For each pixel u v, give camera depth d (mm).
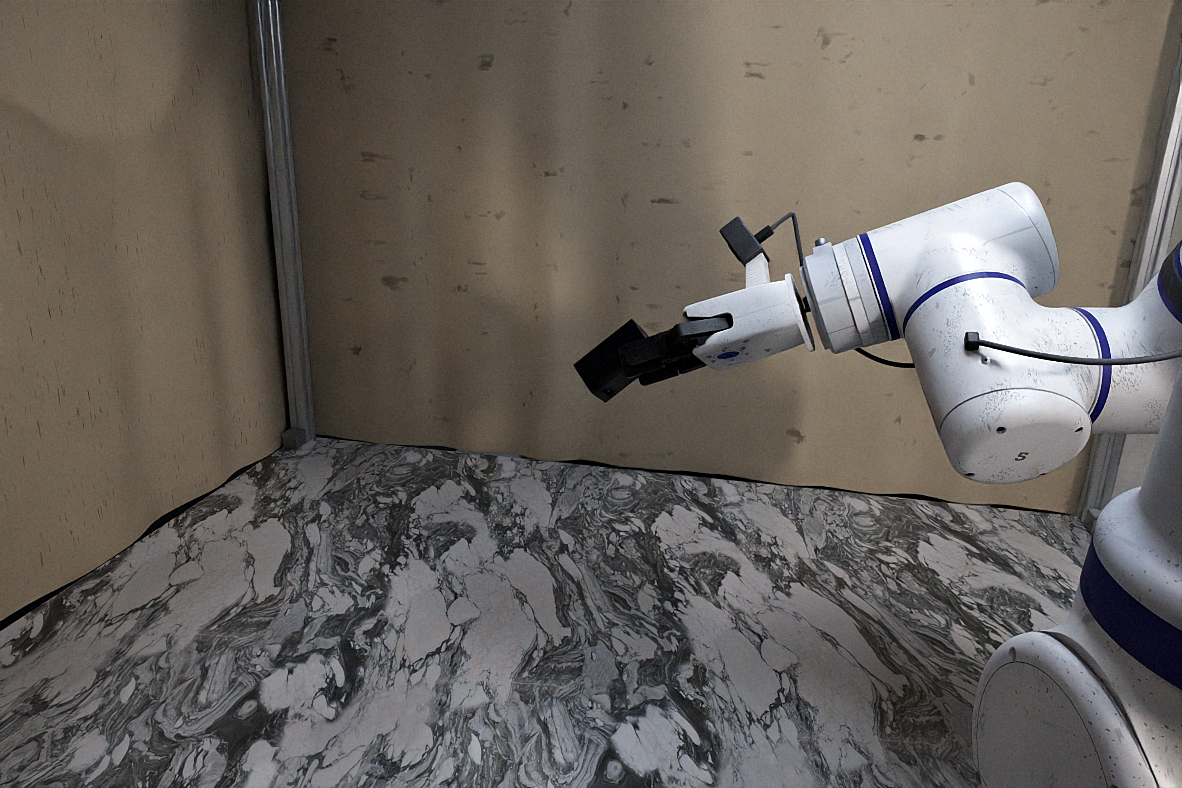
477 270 1383
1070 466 1282
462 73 1299
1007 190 715
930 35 1155
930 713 853
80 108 1016
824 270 752
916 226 732
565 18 1241
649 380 863
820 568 1122
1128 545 413
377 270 1413
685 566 1119
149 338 1160
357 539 1168
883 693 881
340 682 876
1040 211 694
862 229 1246
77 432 1033
